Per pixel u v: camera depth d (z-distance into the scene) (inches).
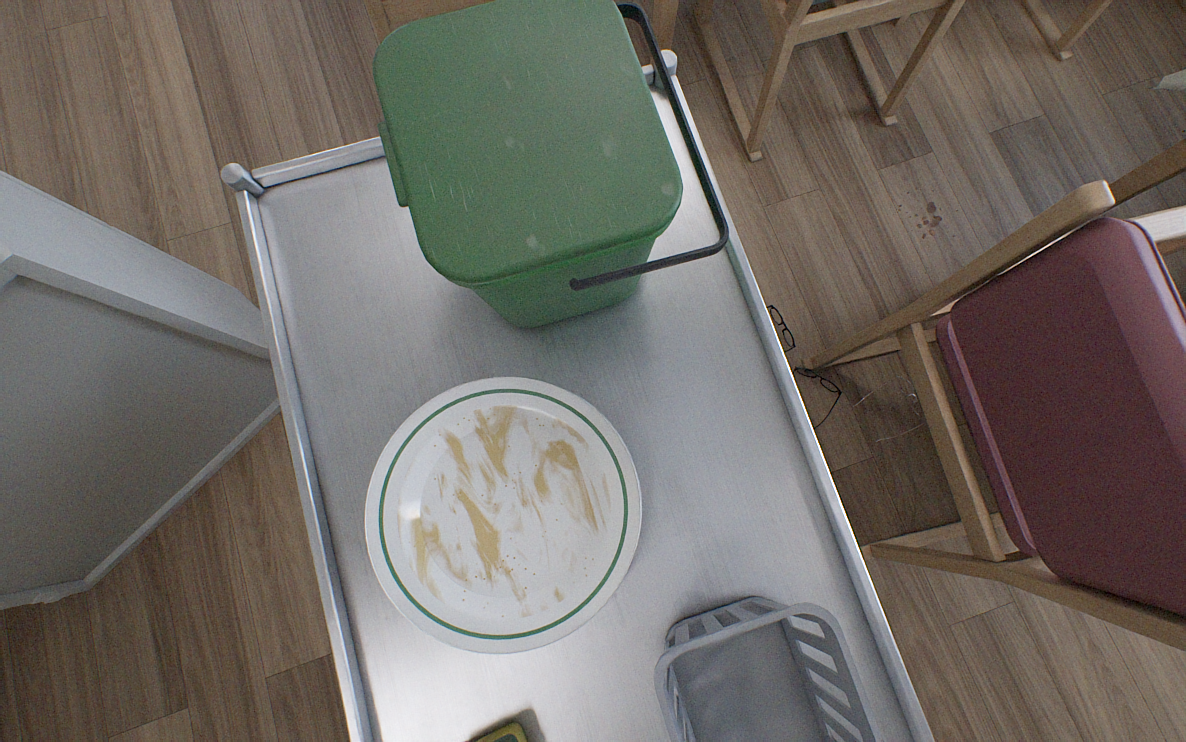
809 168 63.12
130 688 52.36
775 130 64.00
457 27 16.12
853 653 20.39
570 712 19.93
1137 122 64.46
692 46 66.02
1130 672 53.36
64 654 52.89
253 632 53.32
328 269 23.04
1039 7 66.55
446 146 15.40
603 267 17.56
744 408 22.08
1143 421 24.16
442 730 19.79
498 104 15.66
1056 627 54.03
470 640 19.12
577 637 20.41
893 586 54.59
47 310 32.73
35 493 41.57
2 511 40.50
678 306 22.86
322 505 21.07
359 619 20.47
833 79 65.33
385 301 22.80
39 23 65.64
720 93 64.85
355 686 19.53
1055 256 26.54
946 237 61.66
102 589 53.98
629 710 19.96
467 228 14.94
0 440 36.38
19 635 53.18
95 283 33.09
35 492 41.50
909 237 61.62
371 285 22.92
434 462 20.82
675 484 21.50
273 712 52.02
